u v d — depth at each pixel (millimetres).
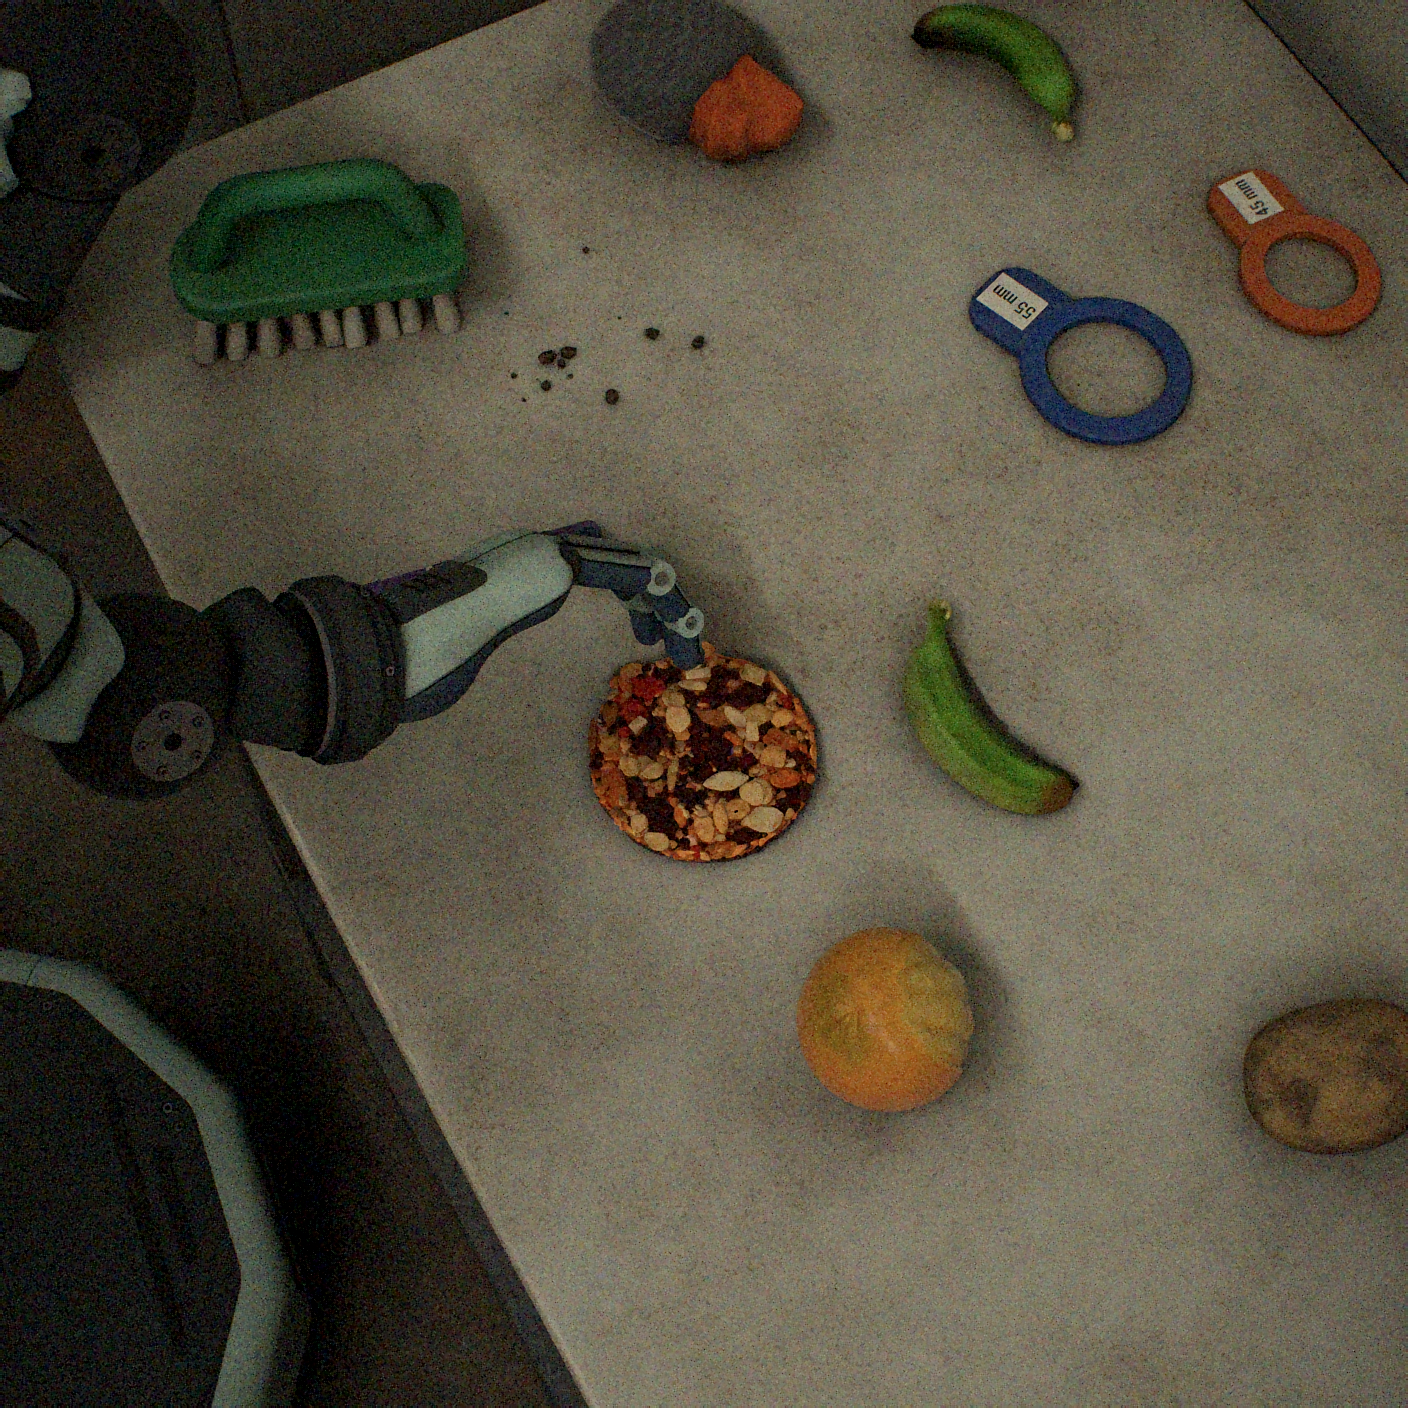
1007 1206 863
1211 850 929
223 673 790
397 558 996
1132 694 962
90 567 2027
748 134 1070
